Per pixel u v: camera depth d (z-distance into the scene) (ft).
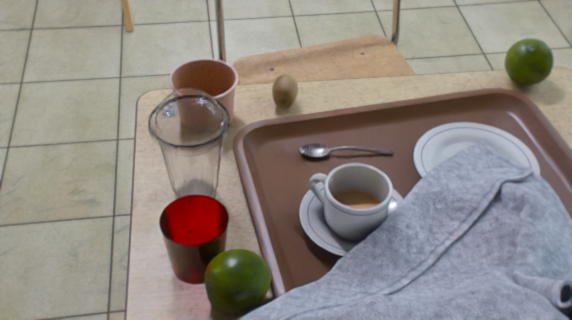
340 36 8.512
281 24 8.677
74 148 7.070
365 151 3.483
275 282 2.847
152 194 3.279
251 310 2.840
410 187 3.314
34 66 8.001
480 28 8.657
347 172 3.103
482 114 3.693
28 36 8.405
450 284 2.867
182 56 8.183
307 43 8.402
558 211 3.151
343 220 2.955
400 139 3.549
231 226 3.147
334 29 8.615
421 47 8.369
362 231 2.978
